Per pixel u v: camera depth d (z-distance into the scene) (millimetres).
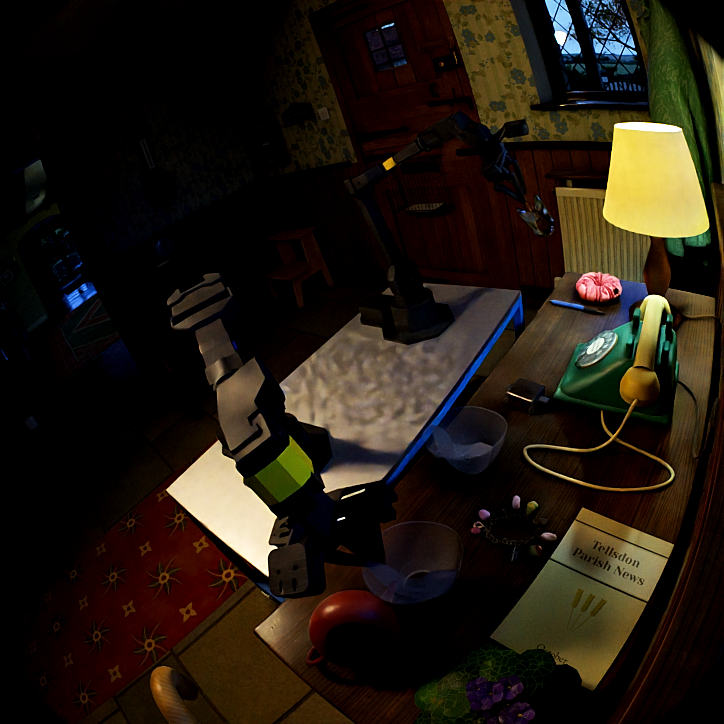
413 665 386
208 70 2615
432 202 2361
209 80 2655
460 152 1980
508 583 439
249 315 3376
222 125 2870
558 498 512
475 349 1036
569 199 1666
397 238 2698
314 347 2620
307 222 3202
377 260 2945
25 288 6983
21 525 1922
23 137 1777
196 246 2715
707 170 746
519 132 696
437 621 427
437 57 1694
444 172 2149
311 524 385
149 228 2697
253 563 698
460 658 377
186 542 1582
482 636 392
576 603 380
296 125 2615
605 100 1443
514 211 2006
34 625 1246
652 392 462
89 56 1515
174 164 2694
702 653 110
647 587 353
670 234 538
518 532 493
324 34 1969
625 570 385
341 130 2407
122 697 960
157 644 1166
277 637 456
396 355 1116
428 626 424
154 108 2430
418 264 2746
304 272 3092
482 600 432
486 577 456
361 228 2854
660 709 99
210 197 2984
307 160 2772
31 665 1038
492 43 1463
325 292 3280
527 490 541
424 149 831
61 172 1660
